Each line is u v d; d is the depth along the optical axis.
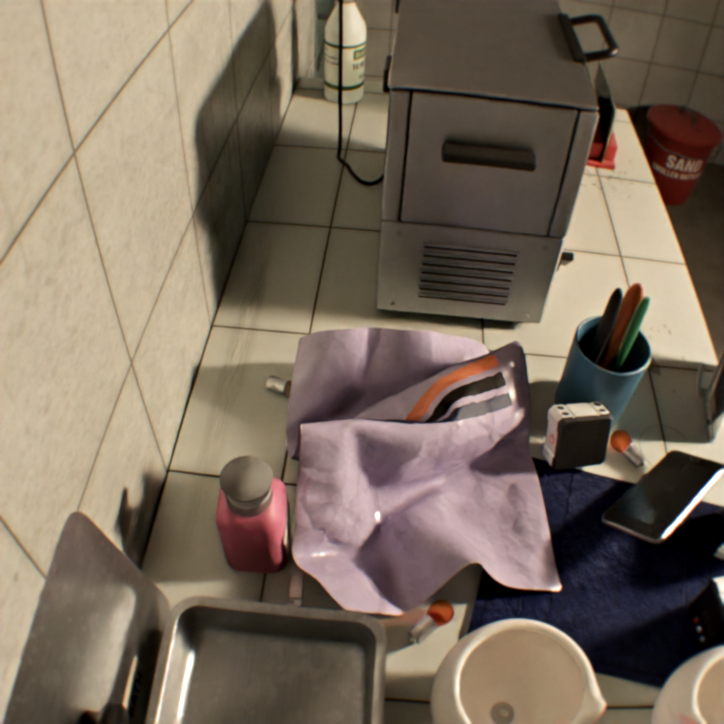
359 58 1.123
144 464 0.614
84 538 0.468
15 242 0.356
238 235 0.915
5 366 0.358
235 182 0.864
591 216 0.996
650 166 2.439
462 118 0.632
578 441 0.674
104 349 0.502
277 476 0.684
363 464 0.622
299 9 1.165
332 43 1.098
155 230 0.589
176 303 0.673
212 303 0.815
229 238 0.866
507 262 0.753
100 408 0.503
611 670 0.558
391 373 0.728
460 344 0.762
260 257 0.899
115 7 0.435
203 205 0.731
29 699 0.381
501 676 0.545
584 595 0.607
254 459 0.557
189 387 0.747
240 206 0.907
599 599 0.604
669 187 2.436
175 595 0.594
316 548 0.610
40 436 0.407
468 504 0.668
